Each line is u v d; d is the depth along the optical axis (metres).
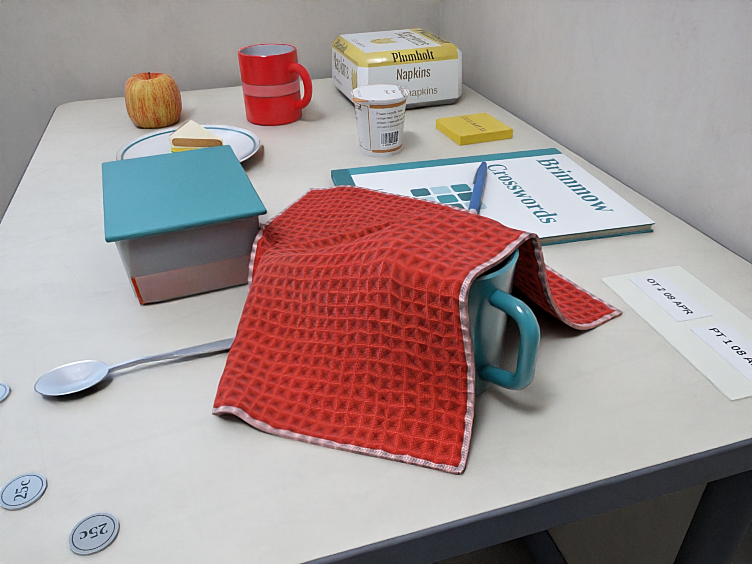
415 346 0.355
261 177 0.701
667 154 0.617
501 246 0.360
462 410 0.353
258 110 0.843
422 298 0.340
